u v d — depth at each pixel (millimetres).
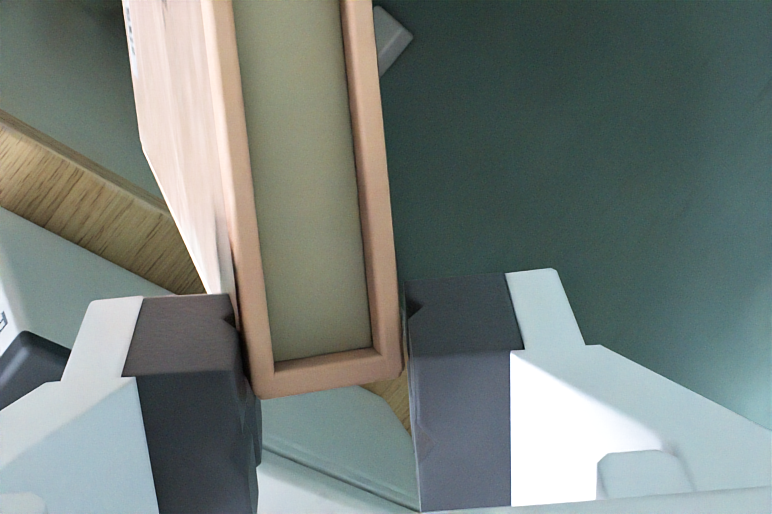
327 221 108
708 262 836
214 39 100
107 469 98
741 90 879
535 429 100
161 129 190
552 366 97
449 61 1115
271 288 108
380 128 105
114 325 108
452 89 1095
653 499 69
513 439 104
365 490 672
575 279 909
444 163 1061
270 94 105
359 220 109
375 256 107
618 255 891
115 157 765
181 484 105
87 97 841
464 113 1071
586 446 95
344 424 731
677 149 896
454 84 1096
